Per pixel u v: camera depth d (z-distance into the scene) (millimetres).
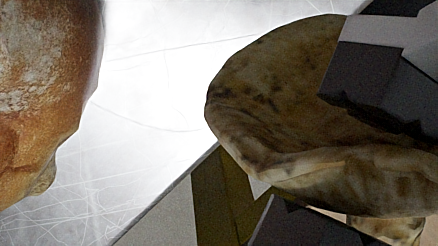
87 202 221
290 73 120
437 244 331
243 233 343
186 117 209
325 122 112
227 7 192
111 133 209
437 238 329
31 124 156
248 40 198
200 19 193
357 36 93
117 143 211
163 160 216
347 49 94
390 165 82
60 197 219
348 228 88
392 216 96
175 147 214
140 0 188
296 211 90
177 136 212
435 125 91
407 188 88
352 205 94
